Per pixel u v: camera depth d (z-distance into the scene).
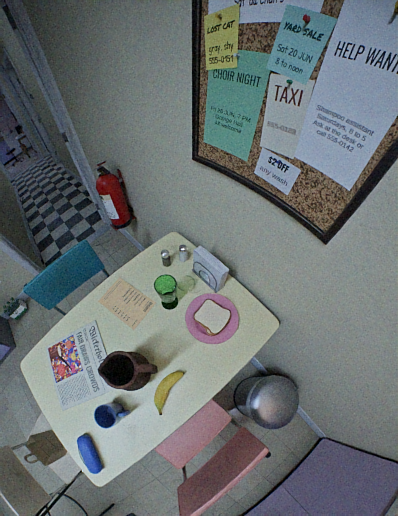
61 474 0.720
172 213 0.791
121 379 0.585
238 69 0.146
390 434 0.441
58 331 0.683
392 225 0.187
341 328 0.461
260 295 0.725
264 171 0.319
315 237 0.357
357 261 0.301
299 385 0.956
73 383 0.616
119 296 0.724
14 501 0.394
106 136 0.616
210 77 0.184
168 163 0.534
